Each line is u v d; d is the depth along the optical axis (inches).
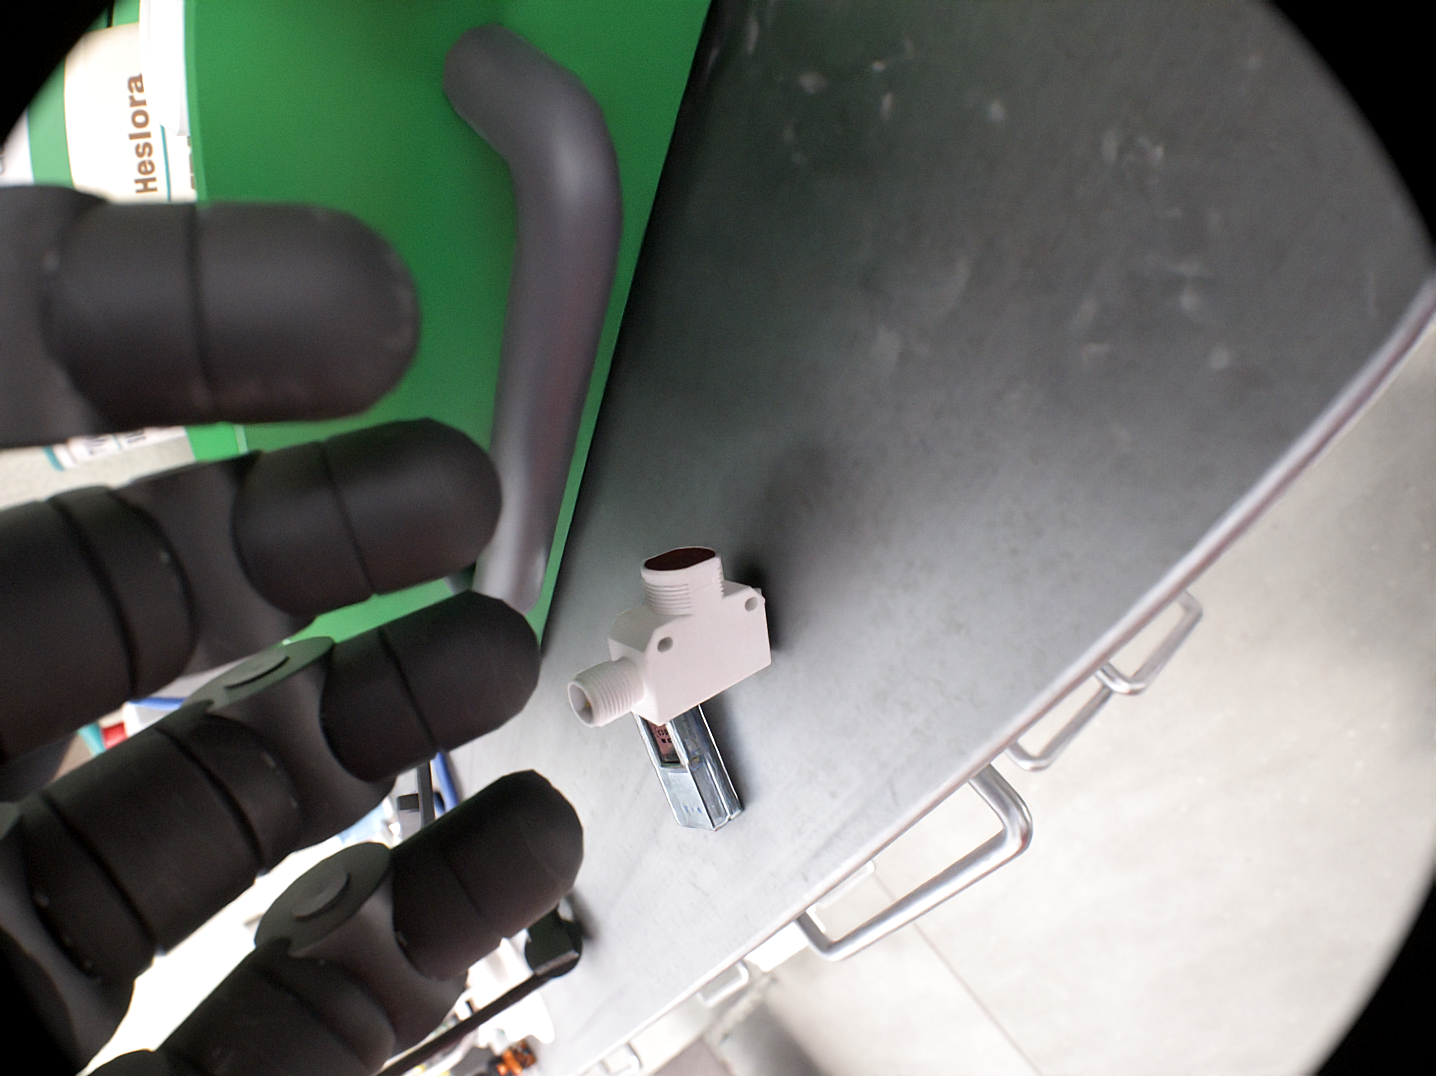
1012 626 4.55
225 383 2.26
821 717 6.31
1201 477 3.41
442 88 4.05
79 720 2.71
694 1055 73.43
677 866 9.64
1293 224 2.74
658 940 11.09
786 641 6.37
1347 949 31.75
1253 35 2.55
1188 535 3.54
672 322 6.24
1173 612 35.85
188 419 2.34
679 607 5.75
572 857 4.48
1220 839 36.80
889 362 4.66
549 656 10.88
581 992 16.05
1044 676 4.47
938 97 3.82
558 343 4.20
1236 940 37.24
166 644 2.93
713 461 6.39
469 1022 15.46
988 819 49.90
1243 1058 38.03
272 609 3.37
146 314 2.03
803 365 5.24
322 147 3.88
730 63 4.85
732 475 6.24
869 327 4.70
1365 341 2.66
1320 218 2.64
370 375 2.52
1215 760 36.02
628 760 9.80
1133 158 3.17
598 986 14.73
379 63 3.72
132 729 20.75
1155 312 3.34
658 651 5.59
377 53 3.67
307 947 3.63
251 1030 3.23
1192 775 37.27
